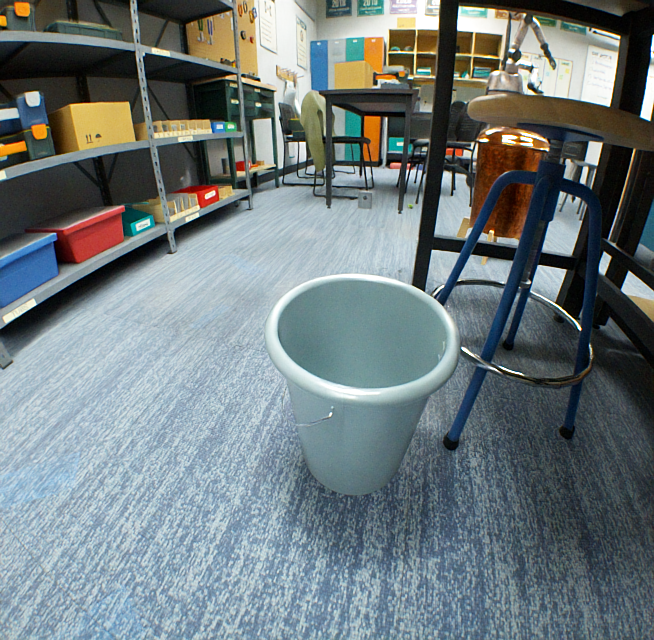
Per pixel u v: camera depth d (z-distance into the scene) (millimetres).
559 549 350
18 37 554
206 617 316
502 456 502
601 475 432
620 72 506
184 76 1718
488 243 839
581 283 777
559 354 732
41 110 743
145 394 652
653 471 407
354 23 3986
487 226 1233
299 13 3459
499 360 728
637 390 587
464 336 820
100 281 1197
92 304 1023
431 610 319
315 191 2753
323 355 564
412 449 532
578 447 491
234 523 426
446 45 626
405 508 441
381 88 1631
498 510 420
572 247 1508
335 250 1407
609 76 3074
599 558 321
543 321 872
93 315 955
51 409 594
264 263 1291
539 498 424
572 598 289
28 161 761
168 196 1493
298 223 1818
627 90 506
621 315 556
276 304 437
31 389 643
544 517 396
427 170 790
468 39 3616
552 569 330
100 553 364
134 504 438
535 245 470
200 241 1585
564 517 388
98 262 1028
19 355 758
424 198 829
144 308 987
